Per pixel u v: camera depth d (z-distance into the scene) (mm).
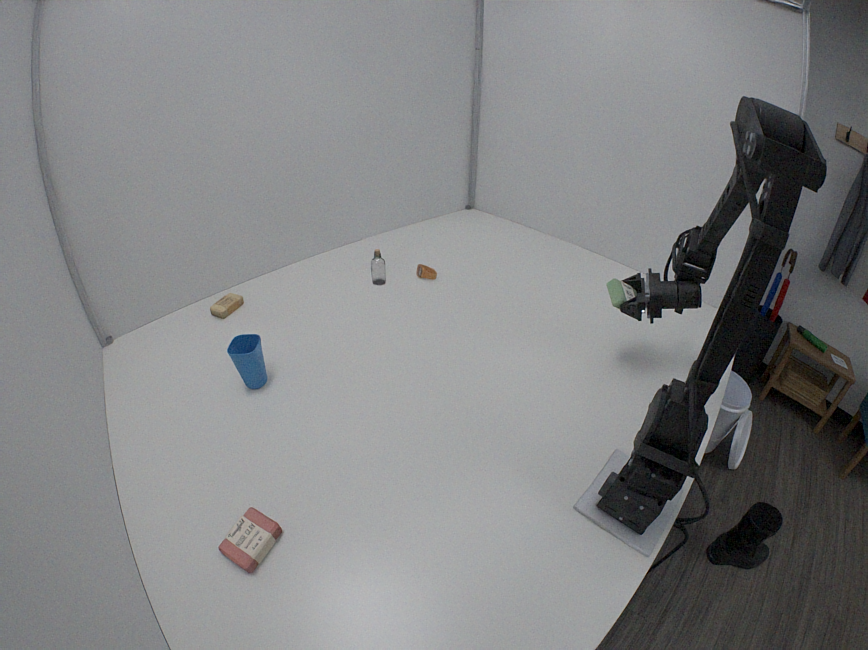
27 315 332
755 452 1418
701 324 936
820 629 542
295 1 735
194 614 325
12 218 309
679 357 811
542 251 1285
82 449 389
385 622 366
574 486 542
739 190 371
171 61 609
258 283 1059
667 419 415
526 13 1039
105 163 611
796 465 1292
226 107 784
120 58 504
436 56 1154
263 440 598
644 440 441
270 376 734
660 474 457
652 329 908
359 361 786
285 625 345
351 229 1279
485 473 569
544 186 1350
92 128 542
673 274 1104
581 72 1028
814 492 1126
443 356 807
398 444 614
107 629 181
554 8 959
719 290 993
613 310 980
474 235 1380
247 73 772
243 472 538
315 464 568
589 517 487
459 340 854
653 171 1016
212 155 823
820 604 643
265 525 441
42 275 431
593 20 895
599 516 484
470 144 1486
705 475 1359
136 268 791
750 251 271
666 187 1006
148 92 609
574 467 573
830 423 1474
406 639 348
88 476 366
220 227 937
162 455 536
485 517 503
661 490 424
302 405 674
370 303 974
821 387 1485
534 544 463
